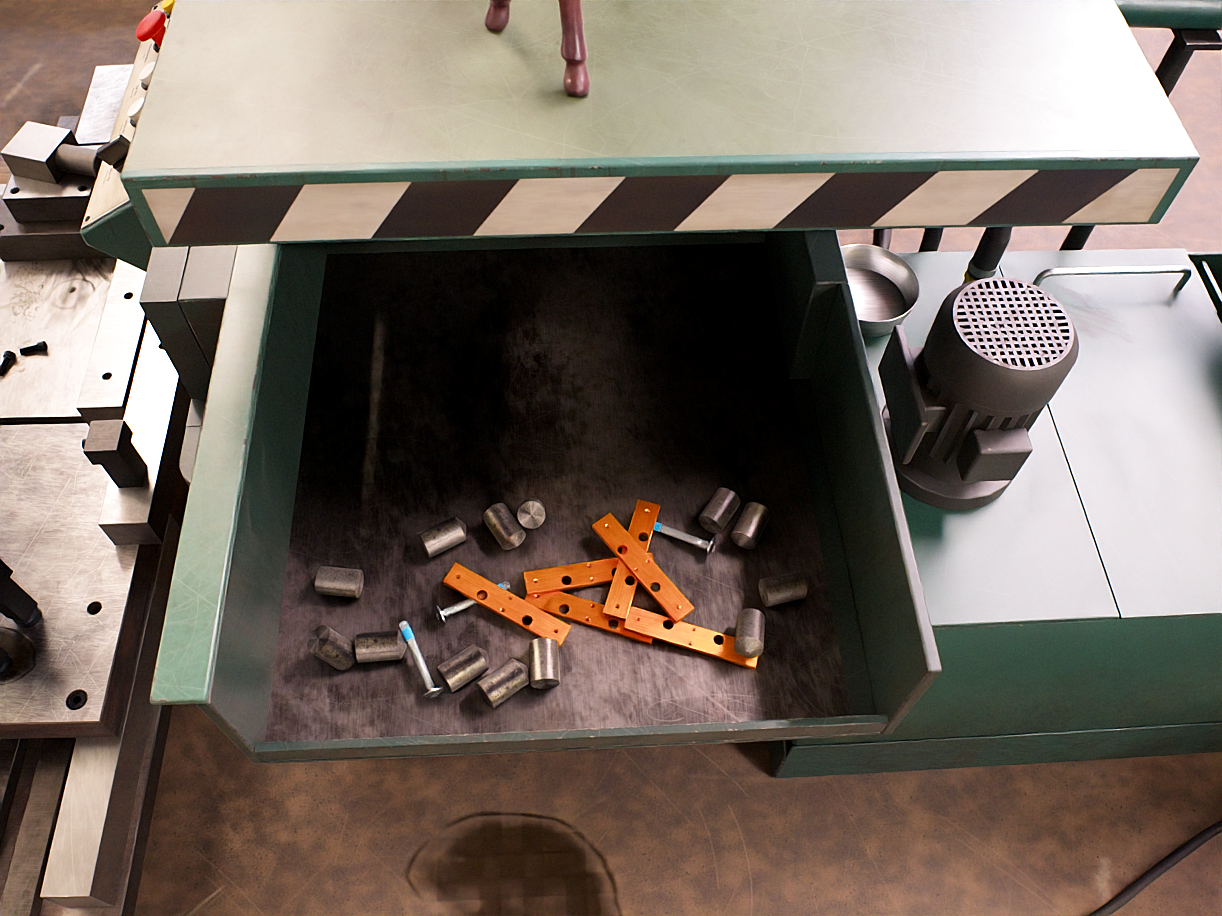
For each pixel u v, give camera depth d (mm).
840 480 709
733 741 631
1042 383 816
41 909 1051
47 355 1299
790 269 764
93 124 1479
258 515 627
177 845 1246
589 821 1273
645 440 747
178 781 1288
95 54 2070
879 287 1109
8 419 1250
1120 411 1032
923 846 1264
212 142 546
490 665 652
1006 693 1068
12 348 1304
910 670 576
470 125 557
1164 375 1058
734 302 821
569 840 1260
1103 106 579
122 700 1099
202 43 593
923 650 554
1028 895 1235
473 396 765
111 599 1119
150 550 1184
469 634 663
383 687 642
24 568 1137
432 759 1311
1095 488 982
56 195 1326
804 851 1259
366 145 547
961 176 560
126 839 1089
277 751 601
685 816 1279
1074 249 1232
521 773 1304
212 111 560
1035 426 1016
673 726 613
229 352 645
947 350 835
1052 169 559
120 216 942
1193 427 1023
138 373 1224
